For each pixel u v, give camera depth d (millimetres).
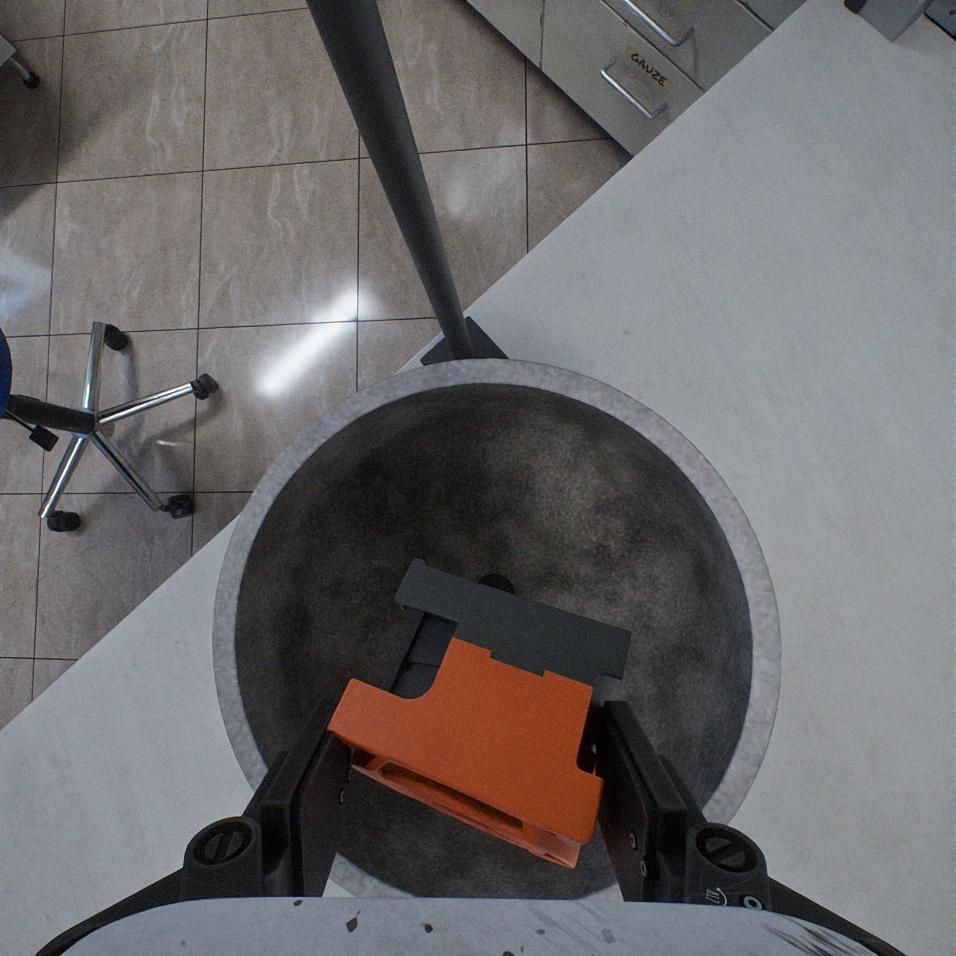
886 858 406
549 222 1188
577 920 59
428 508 445
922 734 409
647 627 408
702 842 91
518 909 60
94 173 1326
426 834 329
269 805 94
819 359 435
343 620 431
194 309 1272
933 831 403
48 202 1335
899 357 428
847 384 431
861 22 448
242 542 291
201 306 1270
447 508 444
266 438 1230
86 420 1126
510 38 1107
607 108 1028
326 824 112
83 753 484
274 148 1275
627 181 462
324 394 1221
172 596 484
